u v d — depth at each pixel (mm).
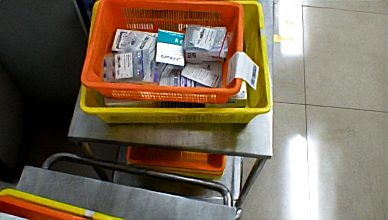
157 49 815
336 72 1853
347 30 1969
